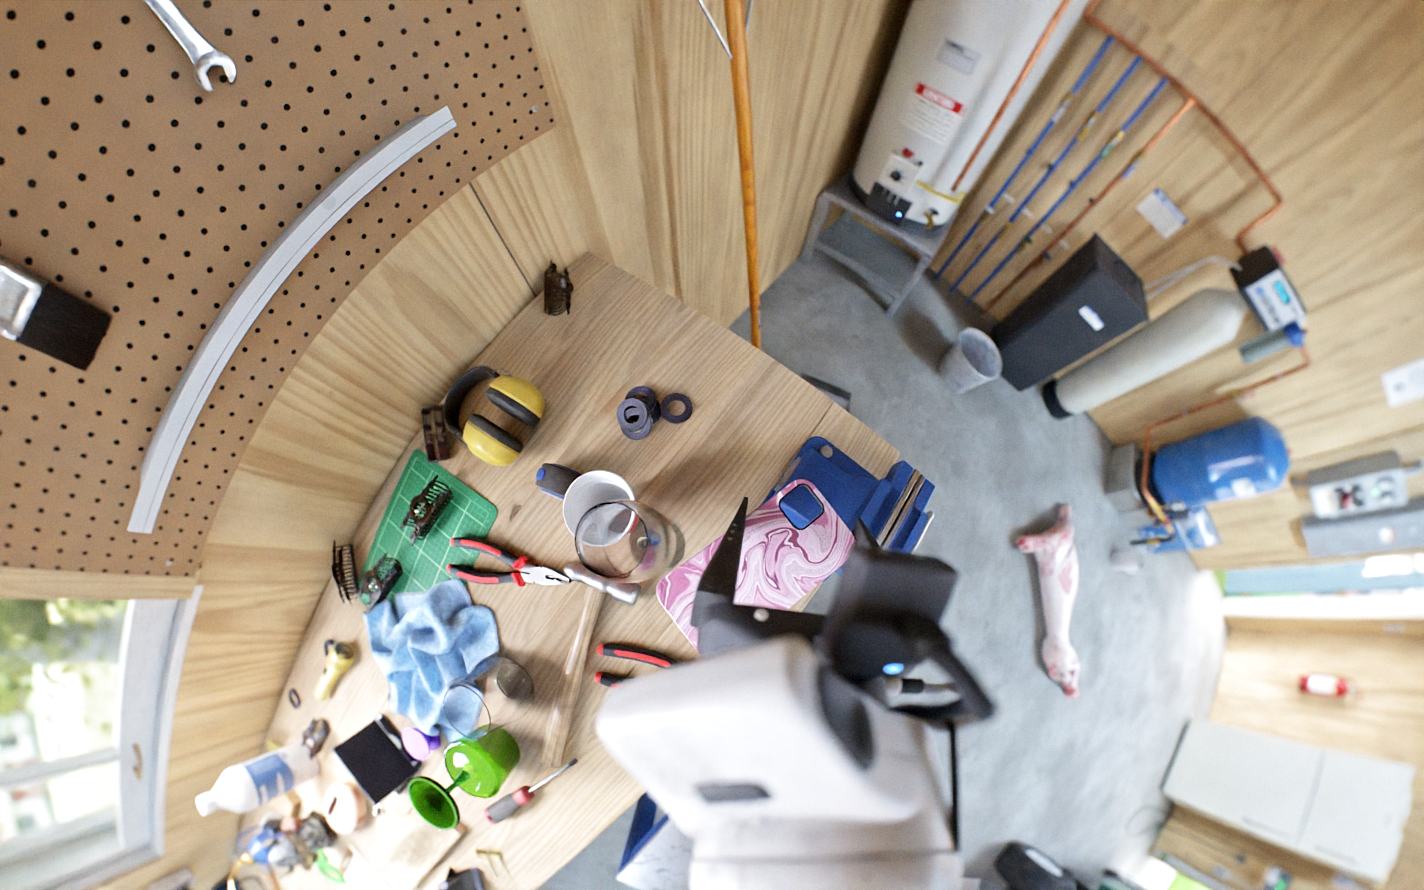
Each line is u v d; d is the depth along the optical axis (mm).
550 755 349
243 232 113
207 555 180
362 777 260
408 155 165
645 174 546
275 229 139
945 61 535
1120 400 1309
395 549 428
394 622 383
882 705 107
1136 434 1328
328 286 221
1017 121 768
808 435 494
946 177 906
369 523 437
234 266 120
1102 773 961
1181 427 1027
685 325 533
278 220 137
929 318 1638
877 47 676
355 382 332
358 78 114
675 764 70
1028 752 1062
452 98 197
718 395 505
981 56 462
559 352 518
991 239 1307
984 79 519
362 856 250
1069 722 1088
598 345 522
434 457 456
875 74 815
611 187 510
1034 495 1411
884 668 101
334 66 90
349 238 212
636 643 420
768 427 496
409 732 327
